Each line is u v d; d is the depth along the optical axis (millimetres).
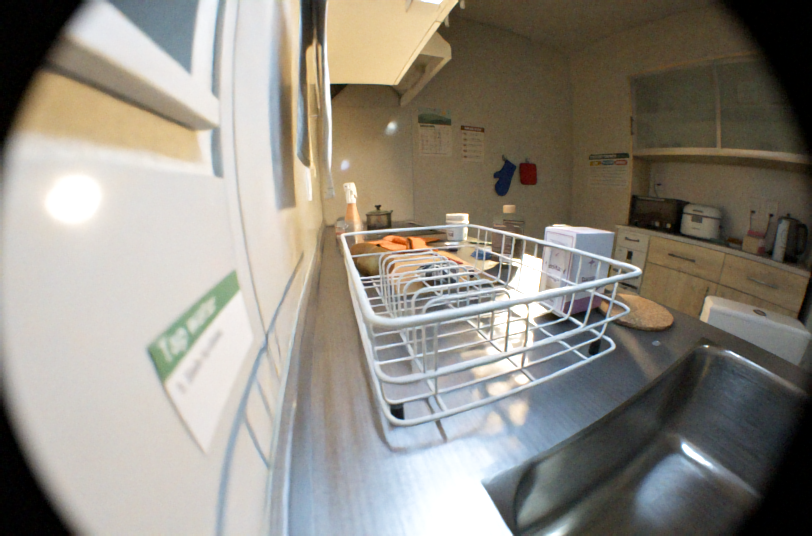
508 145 1921
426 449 184
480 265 688
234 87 121
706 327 286
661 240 1167
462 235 1030
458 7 1371
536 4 1213
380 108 1585
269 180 225
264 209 204
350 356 314
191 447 60
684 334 283
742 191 824
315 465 168
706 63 665
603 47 1457
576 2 1083
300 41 242
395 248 900
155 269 61
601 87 1630
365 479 159
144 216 56
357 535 118
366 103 1532
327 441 192
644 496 216
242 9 110
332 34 522
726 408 207
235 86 123
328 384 263
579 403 210
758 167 689
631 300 398
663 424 284
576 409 204
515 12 1351
